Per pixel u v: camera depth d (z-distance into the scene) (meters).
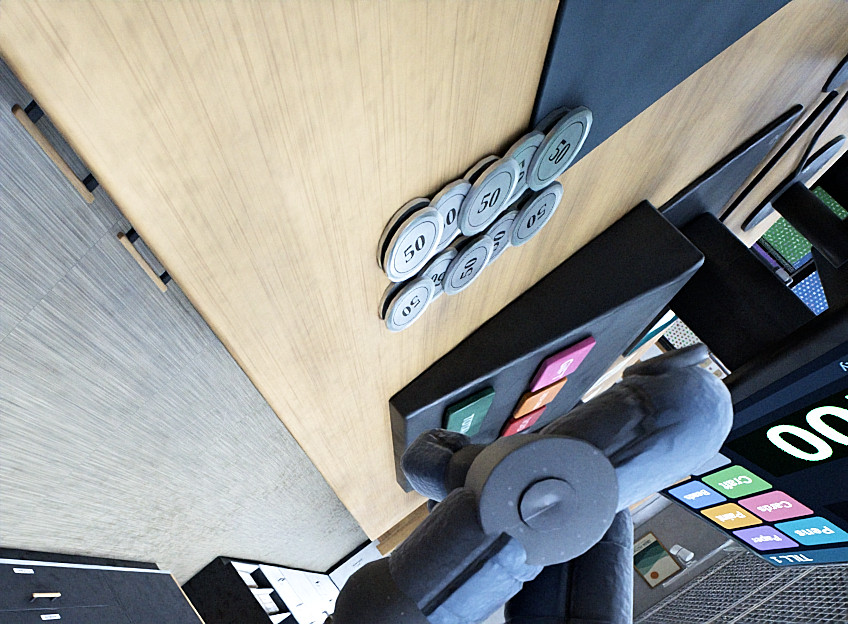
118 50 0.071
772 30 0.172
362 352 0.213
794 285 2.469
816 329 0.240
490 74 0.119
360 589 0.065
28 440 1.183
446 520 0.058
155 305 1.073
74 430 1.259
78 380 1.121
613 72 0.141
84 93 0.073
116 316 1.032
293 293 0.151
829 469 0.314
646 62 0.145
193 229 0.109
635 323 0.286
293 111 0.098
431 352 0.262
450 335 0.257
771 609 4.163
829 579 3.917
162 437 1.545
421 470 0.097
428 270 0.178
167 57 0.076
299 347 0.179
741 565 5.418
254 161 0.103
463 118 0.127
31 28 0.062
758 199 0.398
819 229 0.405
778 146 0.304
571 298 0.259
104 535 1.864
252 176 0.106
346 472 0.362
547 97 0.135
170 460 1.698
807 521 0.377
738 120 0.231
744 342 0.332
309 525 3.832
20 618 1.311
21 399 1.061
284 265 0.137
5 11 0.059
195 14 0.072
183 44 0.075
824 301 2.390
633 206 0.251
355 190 0.128
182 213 0.104
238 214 0.113
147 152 0.088
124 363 1.167
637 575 6.200
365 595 0.064
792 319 0.302
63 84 0.070
